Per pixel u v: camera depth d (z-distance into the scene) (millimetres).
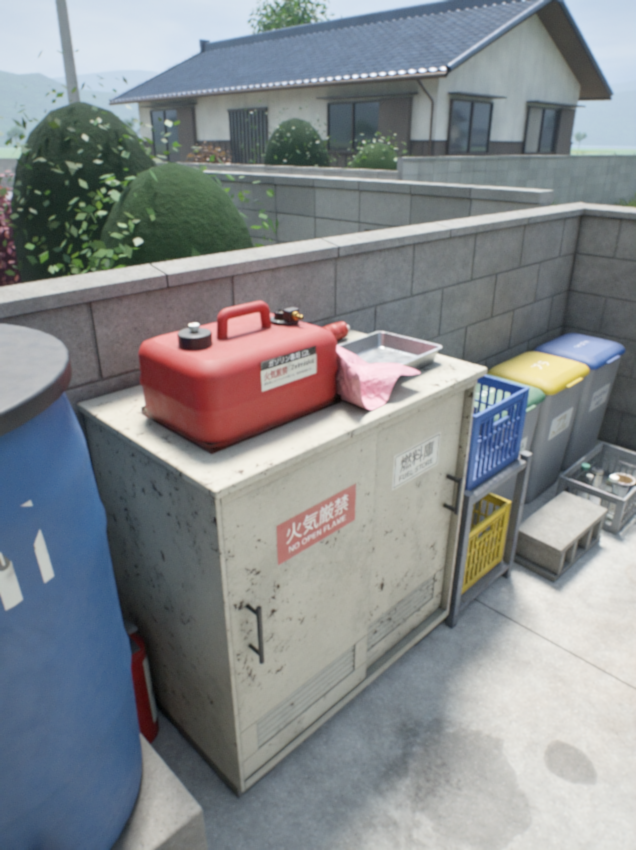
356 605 1538
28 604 780
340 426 1266
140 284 1398
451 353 2500
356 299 1976
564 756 1577
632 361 3017
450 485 1748
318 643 1465
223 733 1381
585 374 2592
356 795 1485
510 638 1963
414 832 1402
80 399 1395
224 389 1114
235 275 1601
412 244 2096
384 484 1493
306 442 1199
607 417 3198
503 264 2580
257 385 1169
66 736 891
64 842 946
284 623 1339
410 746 1609
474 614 2064
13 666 780
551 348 2807
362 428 1277
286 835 1396
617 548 2396
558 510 2377
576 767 1548
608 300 3012
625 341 3012
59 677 855
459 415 1658
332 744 1615
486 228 2371
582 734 1636
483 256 2446
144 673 1521
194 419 1142
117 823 1073
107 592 981
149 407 1264
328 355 1288
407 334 2236
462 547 1861
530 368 2553
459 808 1454
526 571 2271
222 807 1456
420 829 1408
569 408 2622
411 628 1860
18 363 824
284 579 1289
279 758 1492
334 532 1368
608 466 2881
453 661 1876
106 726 980
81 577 869
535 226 2680
